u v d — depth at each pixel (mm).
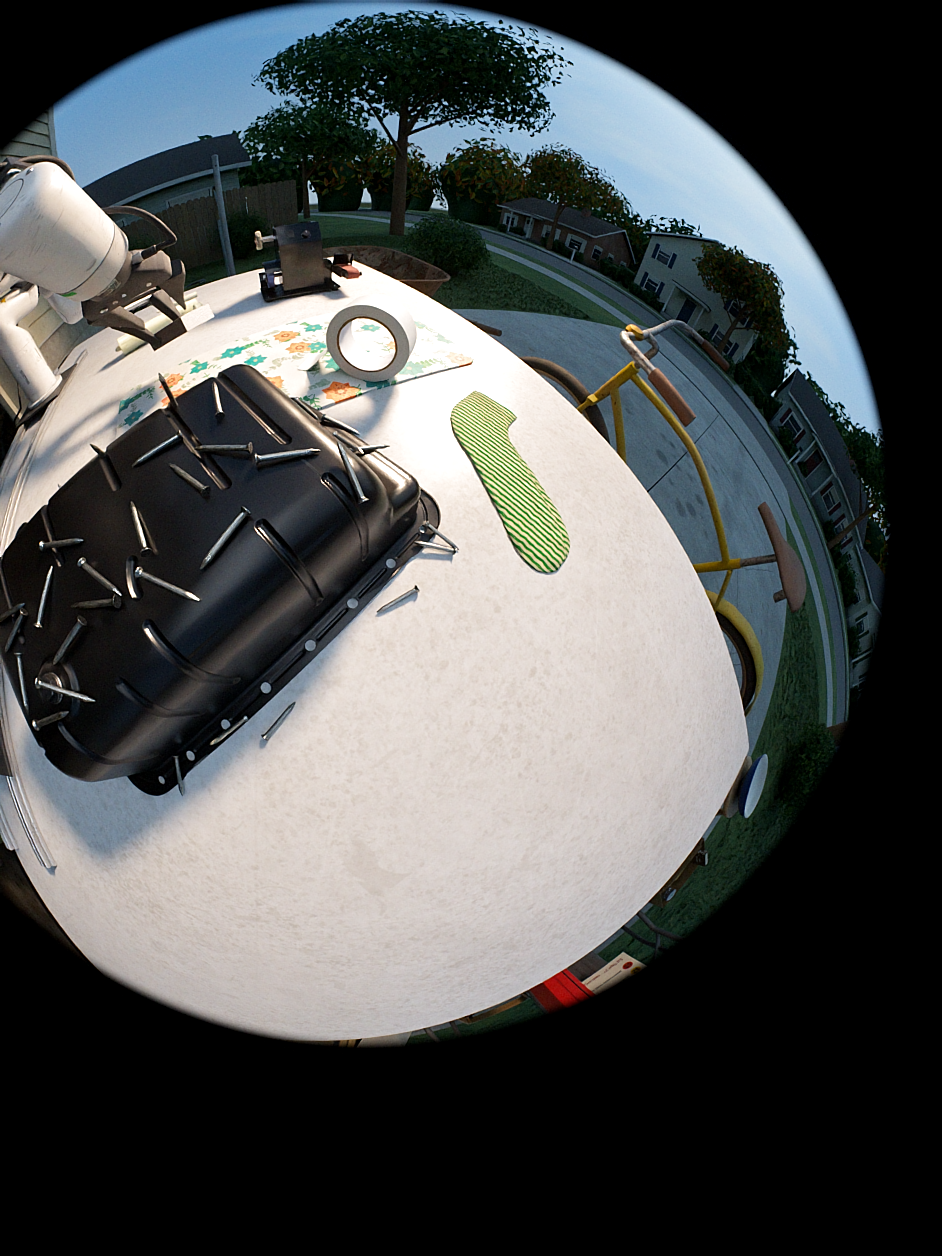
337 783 166
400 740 186
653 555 266
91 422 363
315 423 194
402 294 605
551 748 174
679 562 261
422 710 198
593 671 205
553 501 299
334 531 170
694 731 145
